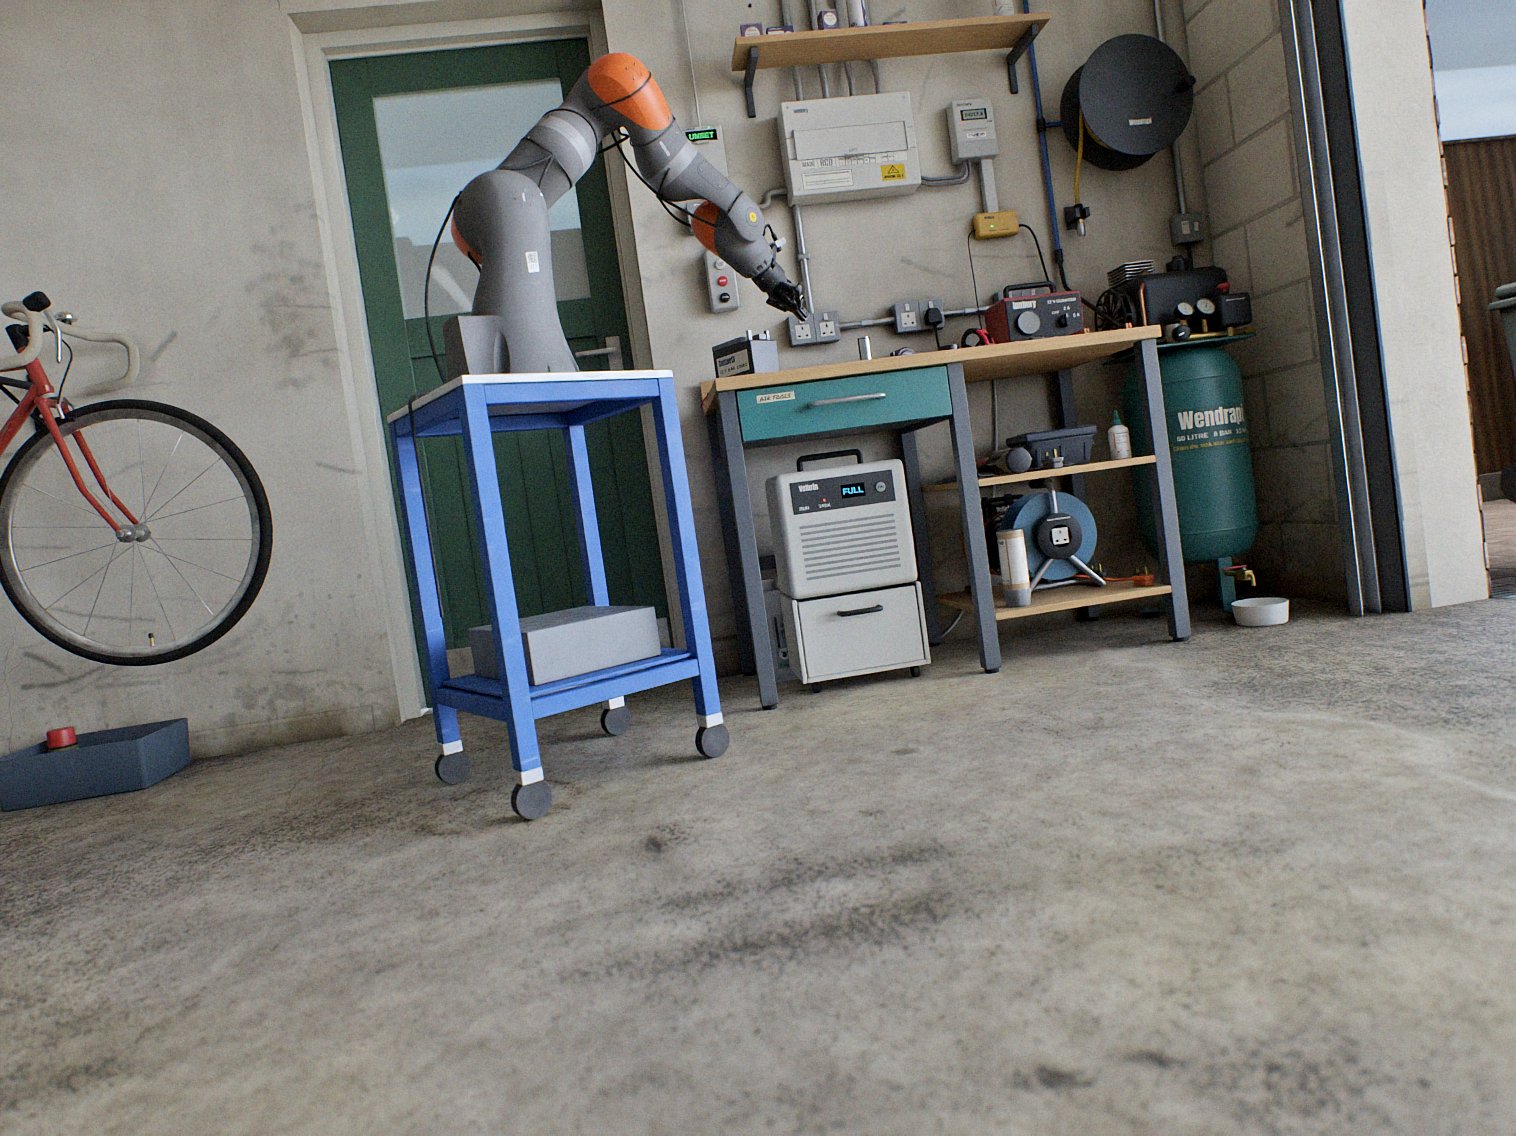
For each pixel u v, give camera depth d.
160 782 2.327
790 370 2.170
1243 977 0.841
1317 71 2.267
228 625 2.337
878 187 2.648
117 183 2.516
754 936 1.059
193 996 1.096
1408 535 2.289
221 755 2.574
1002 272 2.795
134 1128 0.841
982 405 2.799
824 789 1.556
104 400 2.527
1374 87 2.248
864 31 2.519
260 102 2.551
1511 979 0.780
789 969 0.973
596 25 2.752
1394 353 2.272
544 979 1.024
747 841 1.364
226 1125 0.828
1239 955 0.878
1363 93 2.245
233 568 2.576
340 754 2.371
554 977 1.025
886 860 1.223
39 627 2.285
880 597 2.307
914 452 2.718
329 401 2.593
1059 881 1.089
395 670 2.709
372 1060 0.904
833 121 2.626
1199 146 2.855
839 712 2.088
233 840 1.726
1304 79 2.307
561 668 1.719
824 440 2.749
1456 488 2.300
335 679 2.615
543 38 2.778
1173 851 1.125
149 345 2.536
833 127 2.619
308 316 2.580
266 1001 1.059
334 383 2.593
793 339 2.689
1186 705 1.749
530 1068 0.855
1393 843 1.062
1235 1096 0.689
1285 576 2.738
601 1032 0.900
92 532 2.533
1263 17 2.500
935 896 1.097
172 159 2.530
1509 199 4.566
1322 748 1.410
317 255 2.578
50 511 2.520
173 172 2.531
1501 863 0.980
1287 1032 0.754
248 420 2.570
